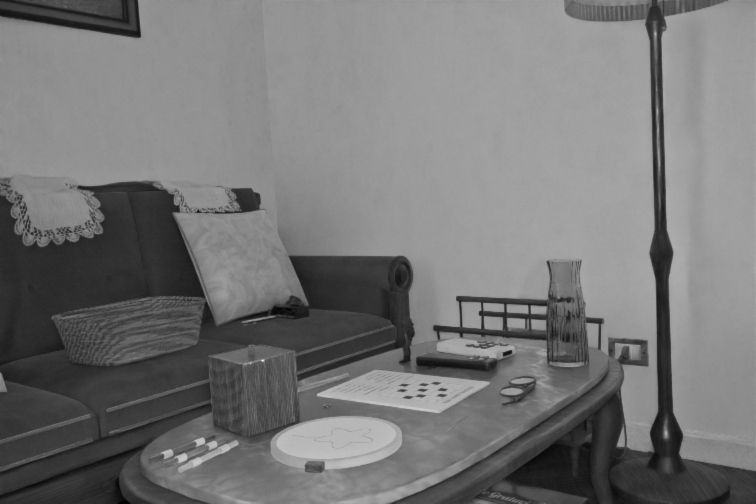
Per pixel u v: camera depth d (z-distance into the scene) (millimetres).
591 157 2142
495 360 1389
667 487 1780
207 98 2722
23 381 1726
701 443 2016
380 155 2635
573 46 2142
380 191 2652
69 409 1462
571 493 1863
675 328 2040
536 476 1986
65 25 2265
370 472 898
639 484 1815
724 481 1823
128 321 1694
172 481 914
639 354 2103
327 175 2808
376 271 2370
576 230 2194
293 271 2462
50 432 1418
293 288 2426
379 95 2611
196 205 2408
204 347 1878
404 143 2563
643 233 2069
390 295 2352
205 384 1718
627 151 2074
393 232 2633
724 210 1929
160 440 1070
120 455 1566
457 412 1122
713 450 1998
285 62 2888
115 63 2417
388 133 2602
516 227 2320
